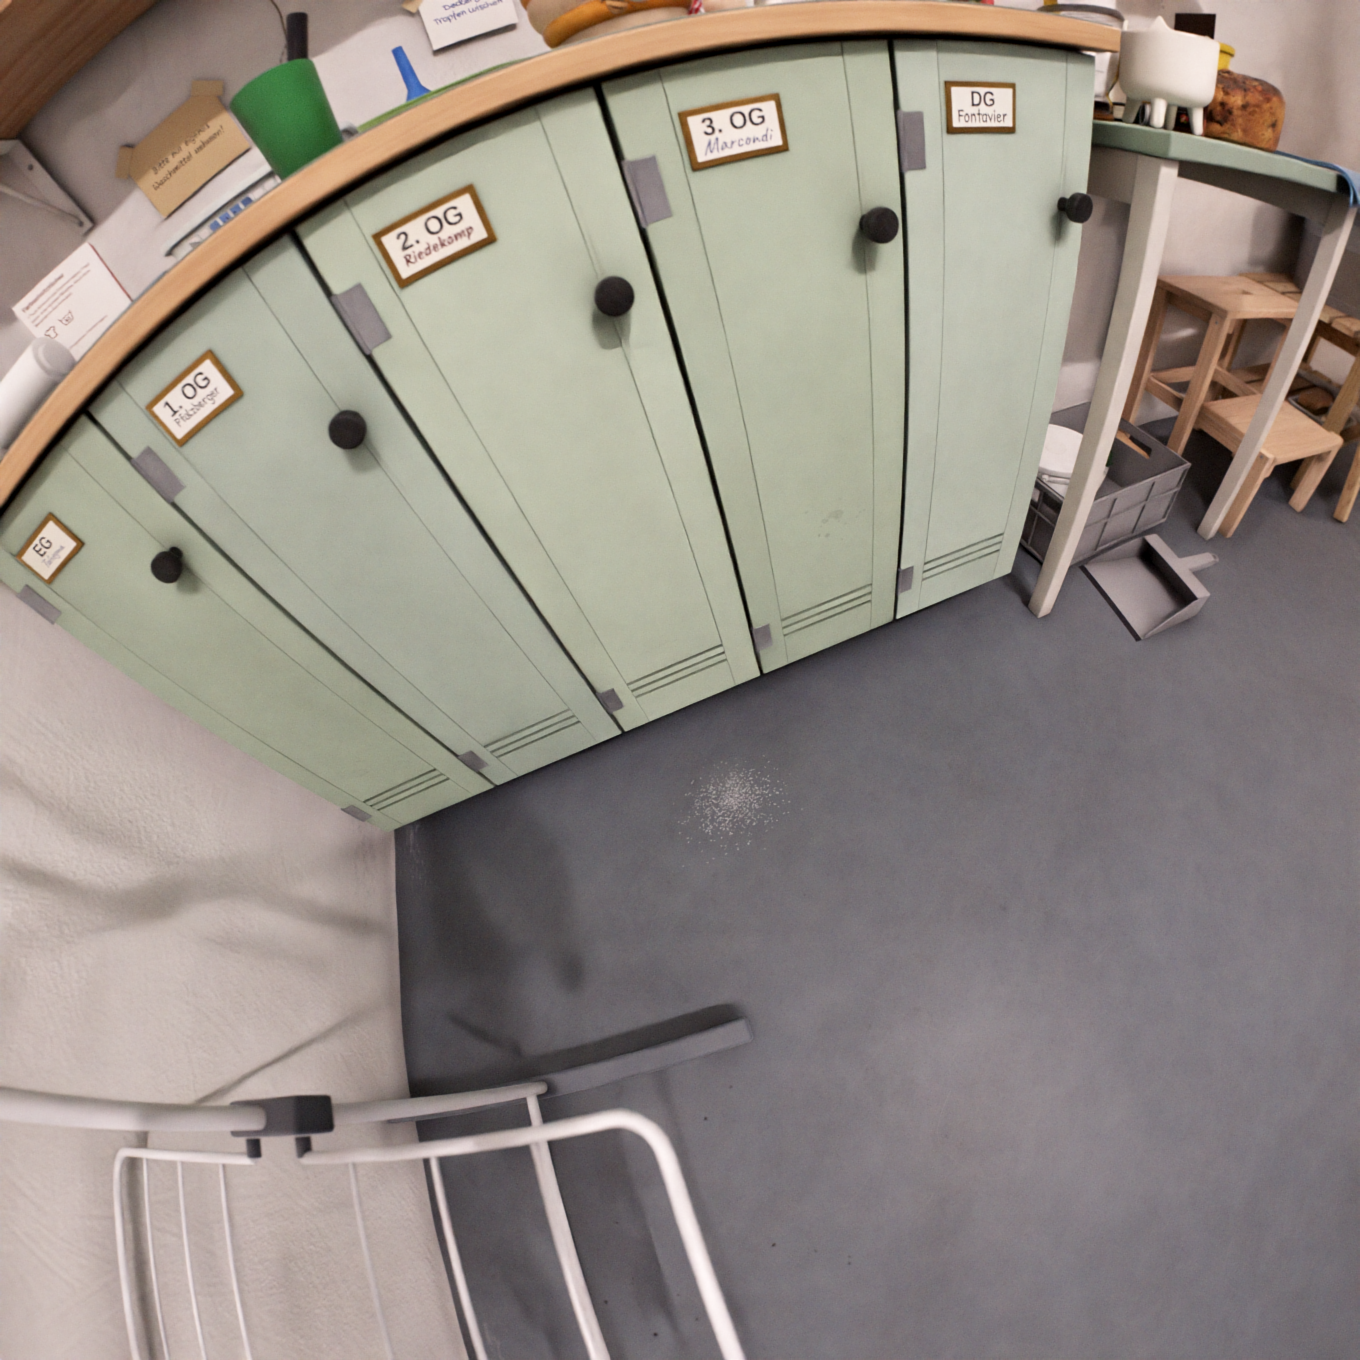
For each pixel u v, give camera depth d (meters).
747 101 0.253
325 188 0.213
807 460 0.553
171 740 0.533
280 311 0.273
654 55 0.207
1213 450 0.992
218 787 0.593
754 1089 0.609
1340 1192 0.264
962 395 0.527
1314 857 0.512
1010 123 0.275
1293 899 0.500
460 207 0.268
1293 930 0.480
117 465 0.286
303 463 0.374
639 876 0.814
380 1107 0.339
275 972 0.568
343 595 0.494
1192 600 0.781
